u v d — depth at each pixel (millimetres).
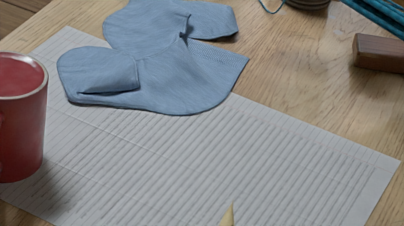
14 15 2728
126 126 1049
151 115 1071
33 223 911
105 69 1105
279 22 1274
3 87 909
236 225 948
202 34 1214
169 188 977
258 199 983
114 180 975
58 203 937
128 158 1006
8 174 942
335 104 1140
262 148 1052
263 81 1158
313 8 1306
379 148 1083
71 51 1145
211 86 1120
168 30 1200
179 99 1097
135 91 1093
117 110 1069
